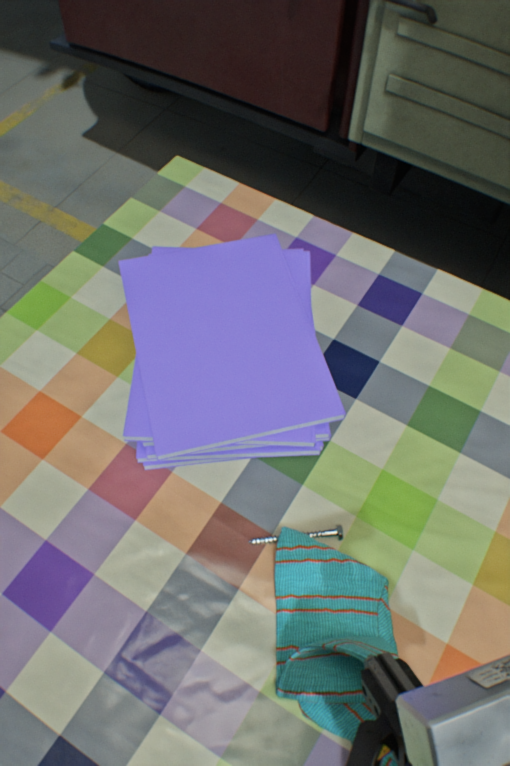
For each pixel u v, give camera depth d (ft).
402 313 2.059
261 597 1.552
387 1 2.696
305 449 1.711
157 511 1.673
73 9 4.317
